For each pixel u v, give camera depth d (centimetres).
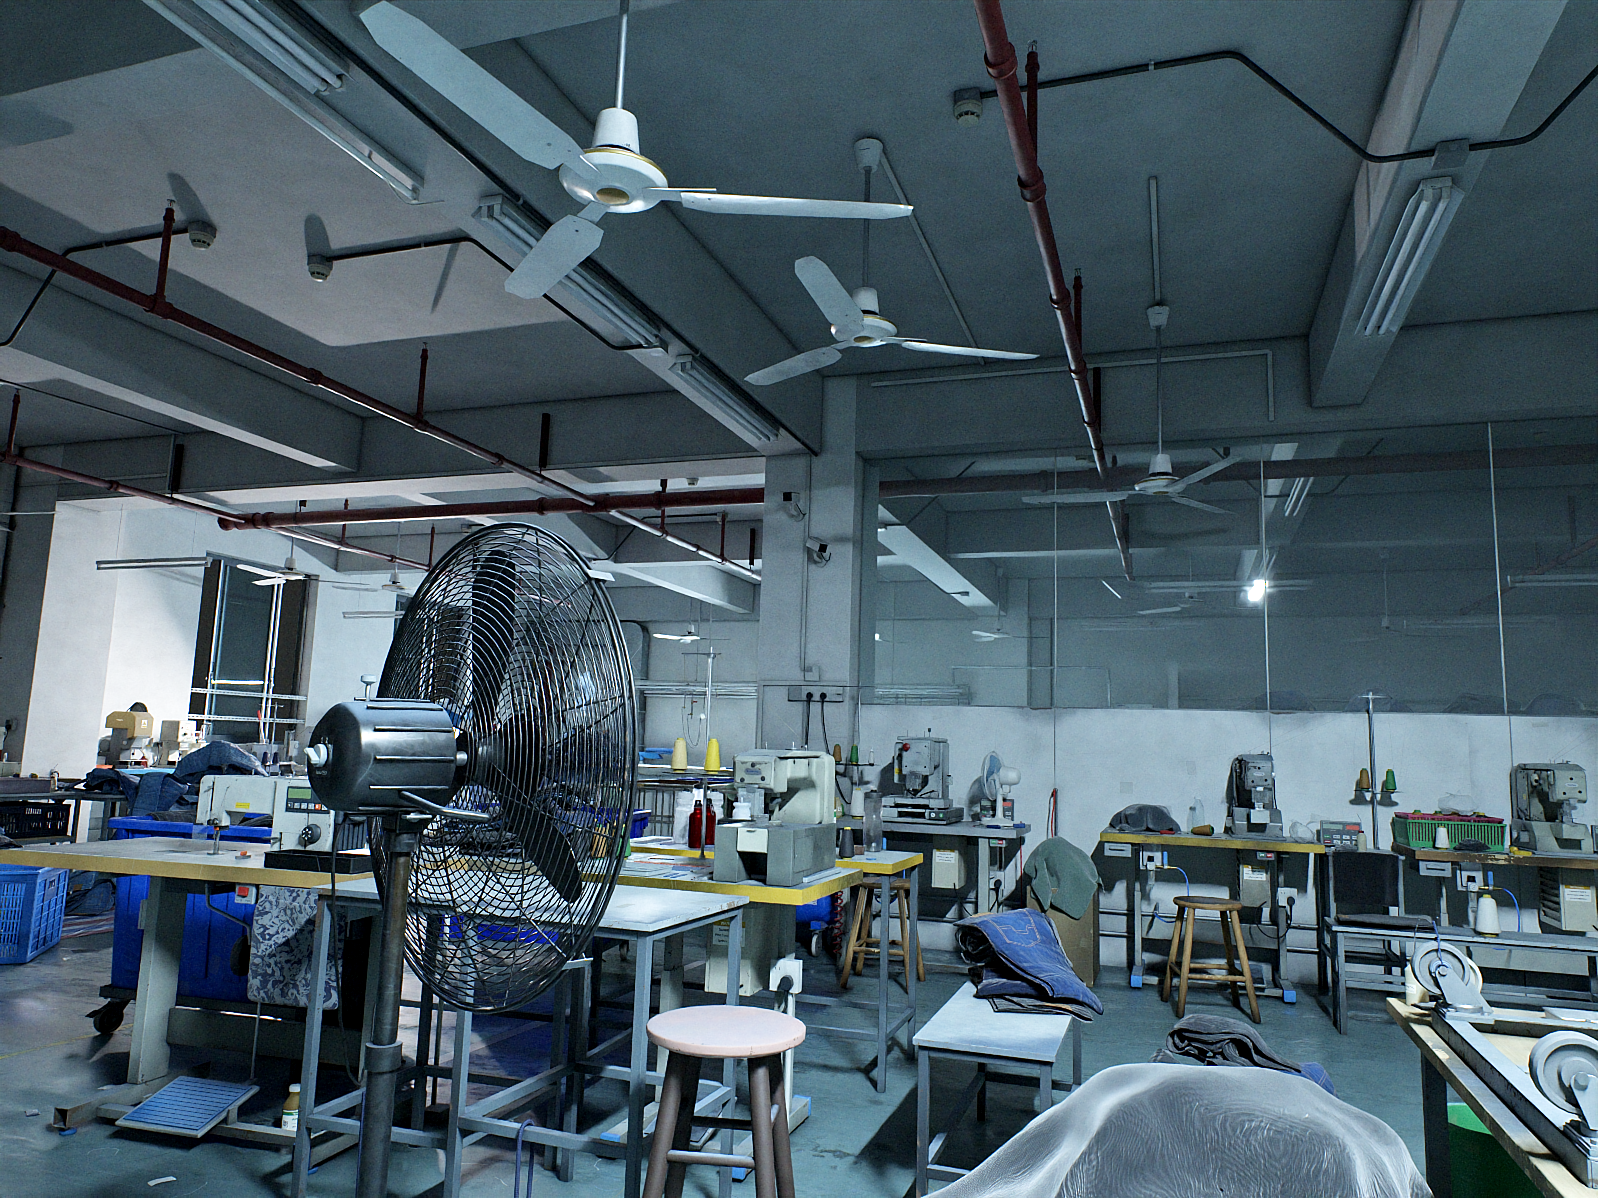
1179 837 540.4
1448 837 524.0
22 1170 274.7
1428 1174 230.4
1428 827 526.8
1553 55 360.0
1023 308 576.4
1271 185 446.3
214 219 506.9
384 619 1380.9
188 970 394.7
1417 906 555.5
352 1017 325.2
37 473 923.2
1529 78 372.3
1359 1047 441.1
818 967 567.8
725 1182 263.3
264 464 839.7
